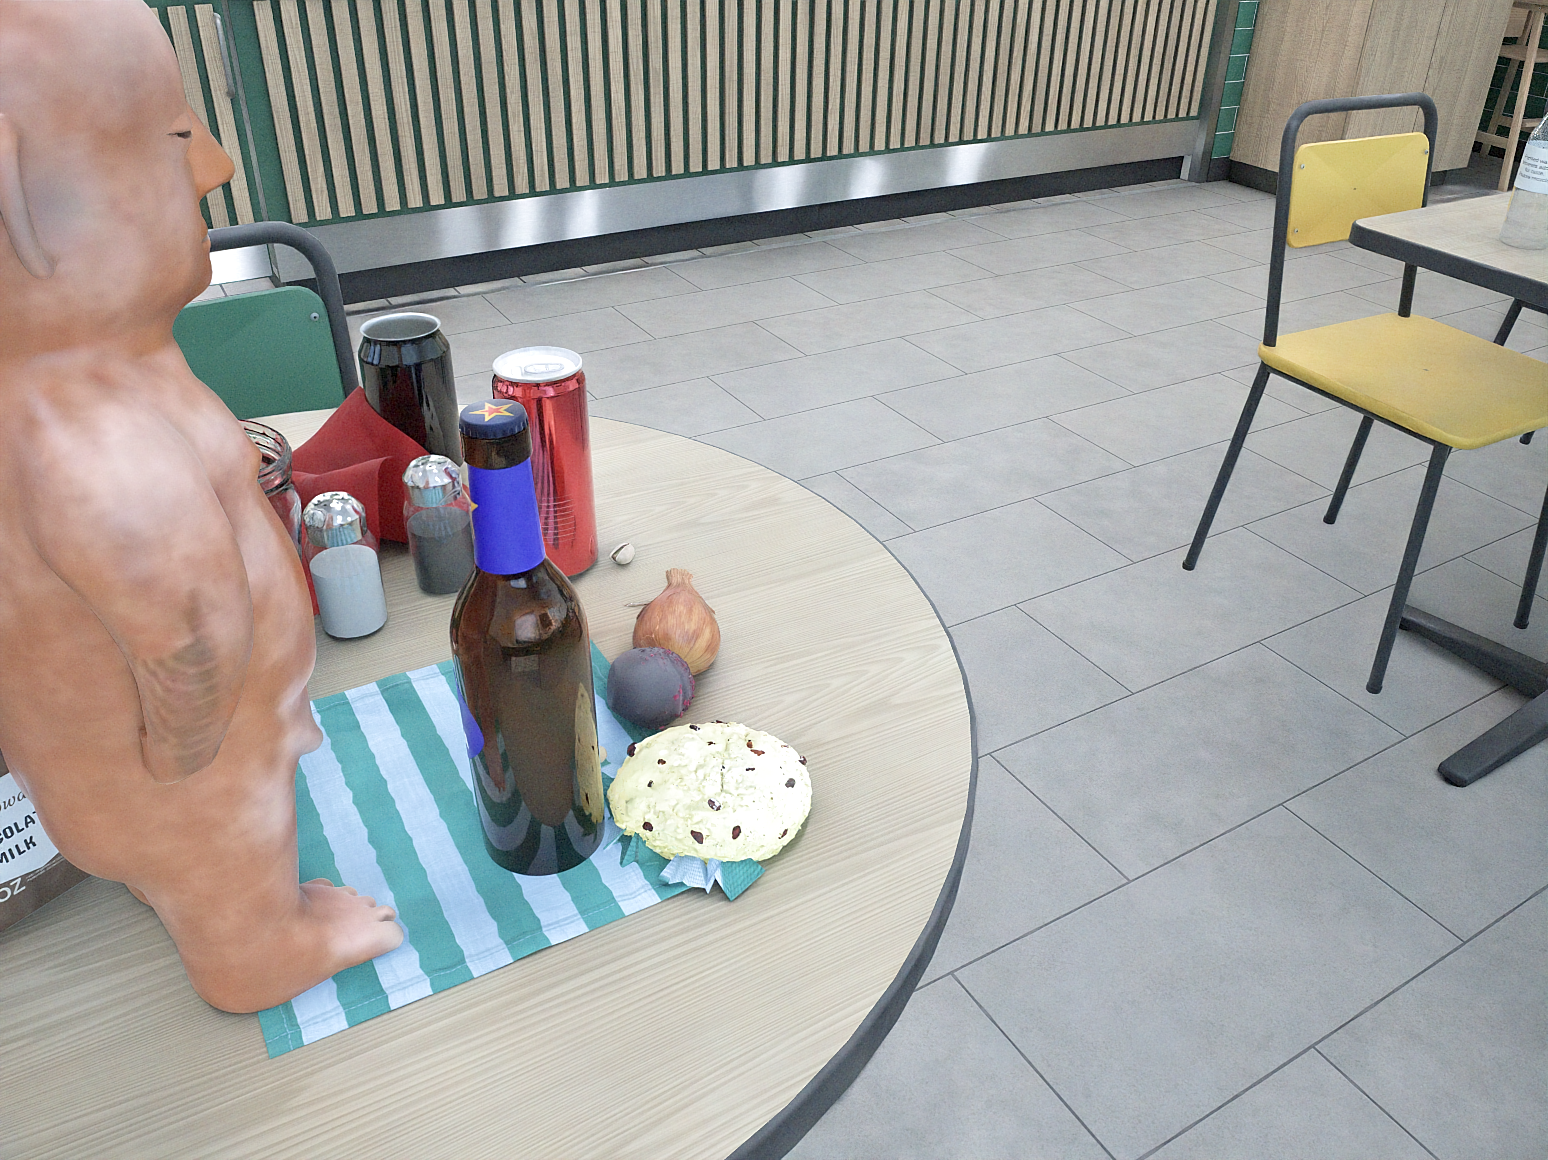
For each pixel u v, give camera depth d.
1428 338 2.044
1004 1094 1.298
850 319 3.386
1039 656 2.004
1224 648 2.031
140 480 0.348
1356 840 1.639
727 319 3.371
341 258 3.325
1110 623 2.092
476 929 0.533
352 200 3.254
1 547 0.358
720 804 0.564
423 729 0.649
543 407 0.711
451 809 0.596
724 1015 0.497
